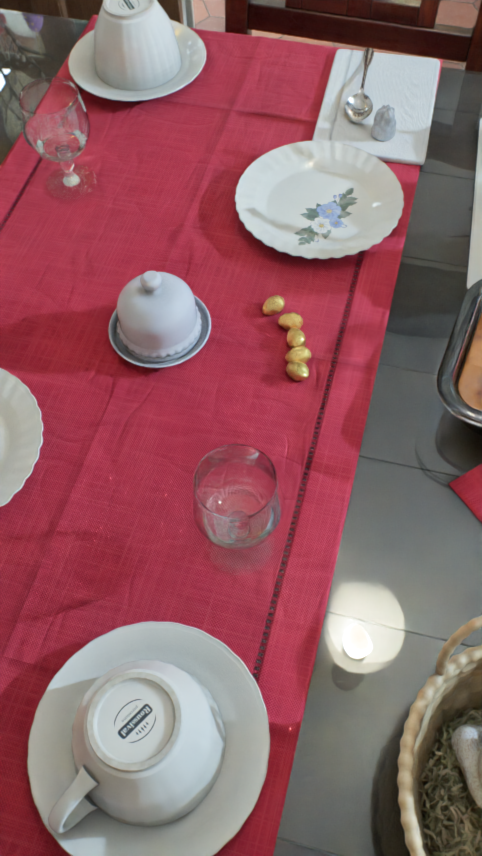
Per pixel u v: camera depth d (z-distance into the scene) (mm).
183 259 915
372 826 610
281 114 1047
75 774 616
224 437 787
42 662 673
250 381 821
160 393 817
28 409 789
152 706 560
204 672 654
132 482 763
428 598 703
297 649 673
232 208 957
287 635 680
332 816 614
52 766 616
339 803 619
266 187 961
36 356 846
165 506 748
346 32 1220
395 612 697
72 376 831
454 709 624
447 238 933
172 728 551
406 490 760
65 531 737
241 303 877
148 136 1031
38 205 968
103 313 875
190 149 1015
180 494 755
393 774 629
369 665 674
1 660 674
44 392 821
